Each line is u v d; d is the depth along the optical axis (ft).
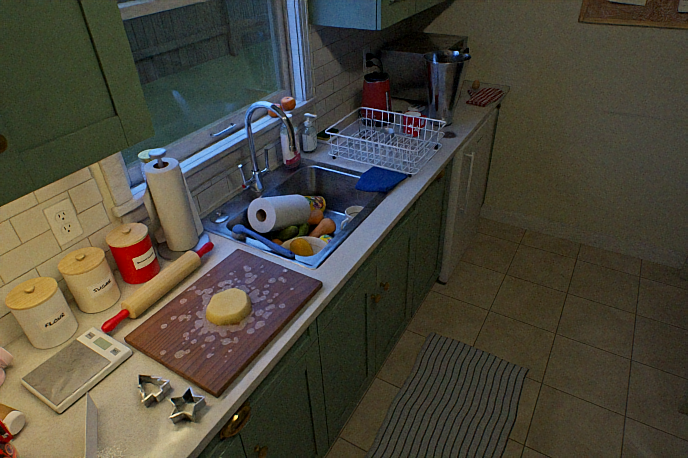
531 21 7.931
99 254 4.009
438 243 7.724
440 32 8.814
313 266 4.494
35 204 3.732
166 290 4.194
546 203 9.480
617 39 7.434
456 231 8.002
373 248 4.828
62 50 2.624
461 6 8.384
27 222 3.716
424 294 7.750
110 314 4.071
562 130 8.585
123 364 3.613
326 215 6.382
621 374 6.867
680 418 6.260
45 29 2.520
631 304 8.028
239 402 3.353
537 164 9.159
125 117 3.048
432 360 7.176
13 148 2.517
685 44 7.026
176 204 4.419
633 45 7.366
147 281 4.419
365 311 5.562
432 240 7.363
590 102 8.104
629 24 7.198
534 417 6.350
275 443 4.397
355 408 6.565
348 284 4.894
